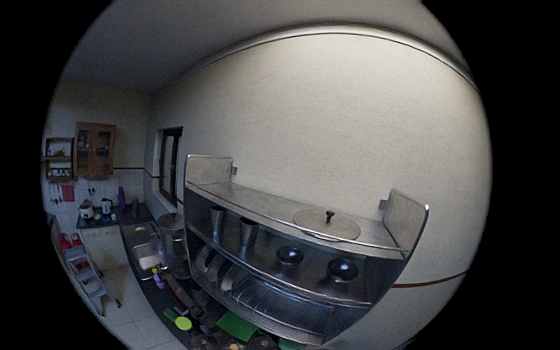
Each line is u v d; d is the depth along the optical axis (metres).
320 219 0.344
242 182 0.683
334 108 0.470
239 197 0.488
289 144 0.565
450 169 0.200
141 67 0.831
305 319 0.358
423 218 0.136
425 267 0.208
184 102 1.019
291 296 0.513
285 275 0.337
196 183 0.530
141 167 1.743
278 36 0.562
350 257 0.416
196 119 0.897
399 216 0.252
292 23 0.512
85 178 0.778
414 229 0.161
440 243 0.186
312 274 0.341
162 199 1.365
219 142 0.765
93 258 0.484
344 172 0.460
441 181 0.233
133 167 1.607
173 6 0.273
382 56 0.330
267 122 0.614
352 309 0.238
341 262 0.355
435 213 0.240
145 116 1.636
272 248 0.475
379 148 0.392
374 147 0.402
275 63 0.590
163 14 0.304
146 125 1.694
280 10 0.420
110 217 1.004
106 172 1.022
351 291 0.245
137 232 1.081
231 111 0.724
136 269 0.619
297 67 0.535
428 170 0.276
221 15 0.457
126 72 0.800
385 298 0.290
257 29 0.600
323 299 0.236
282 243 0.516
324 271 0.352
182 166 0.987
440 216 0.219
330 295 0.247
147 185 1.642
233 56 0.739
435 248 0.200
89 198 0.835
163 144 1.480
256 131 0.643
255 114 0.646
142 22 0.274
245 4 0.382
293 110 0.553
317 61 0.487
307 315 0.381
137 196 1.698
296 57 0.534
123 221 1.107
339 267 0.349
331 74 0.464
